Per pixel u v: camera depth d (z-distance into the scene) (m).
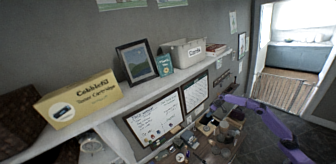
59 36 0.380
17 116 0.238
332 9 1.667
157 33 0.654
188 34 0.799
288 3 2.229
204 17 0.859
